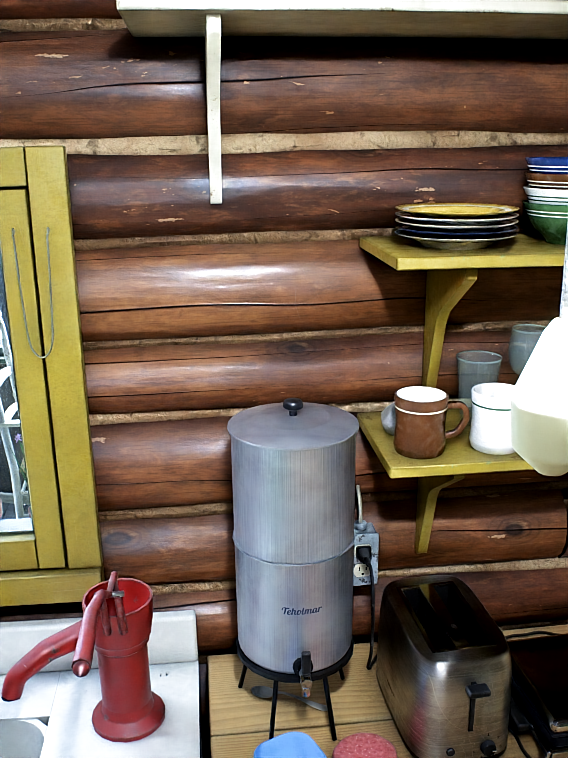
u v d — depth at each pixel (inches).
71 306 47.94
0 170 45.16
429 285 50.28
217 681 53.91
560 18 39.92
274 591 44.90
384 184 49.08
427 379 51.77
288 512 43.19
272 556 44.26
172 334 51.61
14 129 46.63
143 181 47.74
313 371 52.33
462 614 50.11
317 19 40.19
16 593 52.57
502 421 45.86
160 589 57.37
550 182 44.08
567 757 45.01
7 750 50.53
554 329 5.95
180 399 52.11
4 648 53.61
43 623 53.81
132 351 51.97
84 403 49.85
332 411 46.58
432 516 53.99
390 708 49.99
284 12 37.89
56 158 45.31
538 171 44.91
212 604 57.52
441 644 47.97
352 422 45.33
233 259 50.19
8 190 45.57
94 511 52.10
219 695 52.51
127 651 46.90
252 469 43.35
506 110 49.12
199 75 45.97
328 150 49.53
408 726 46.57
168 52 45.70
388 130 49.56
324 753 47.26
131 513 55.54
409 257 41.55
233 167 48.34
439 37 47.46
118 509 55.46
